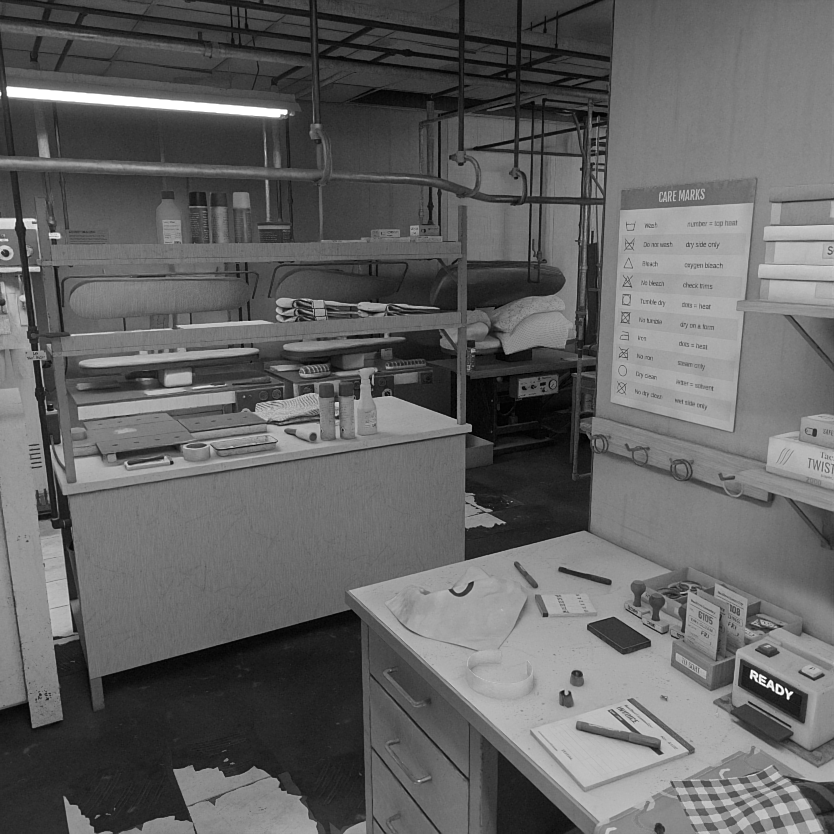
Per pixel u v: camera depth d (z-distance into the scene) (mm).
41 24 2844
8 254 4168
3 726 2723
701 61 1631
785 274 1277
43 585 2590
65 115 5055
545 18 3713
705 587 1761
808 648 1277
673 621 1622
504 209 6961
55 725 2726
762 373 1591
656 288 1808
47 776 2470
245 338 2814
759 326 1584
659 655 1490
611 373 1978
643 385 1880
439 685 1422
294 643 3273
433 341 6845
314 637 3321
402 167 6365
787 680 1214
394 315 3138
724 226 1624
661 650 1508
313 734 2665
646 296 1838
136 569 2773
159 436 3025
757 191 1552
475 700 1348
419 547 3400
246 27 3122
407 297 6625
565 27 3857
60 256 2452
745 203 1574
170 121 5389
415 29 3276
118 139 5243
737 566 1703
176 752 2584
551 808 1509
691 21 1641
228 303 5197
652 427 1876
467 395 6393
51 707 2682
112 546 2714
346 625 3423
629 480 1967
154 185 5416
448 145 6544
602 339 1993
